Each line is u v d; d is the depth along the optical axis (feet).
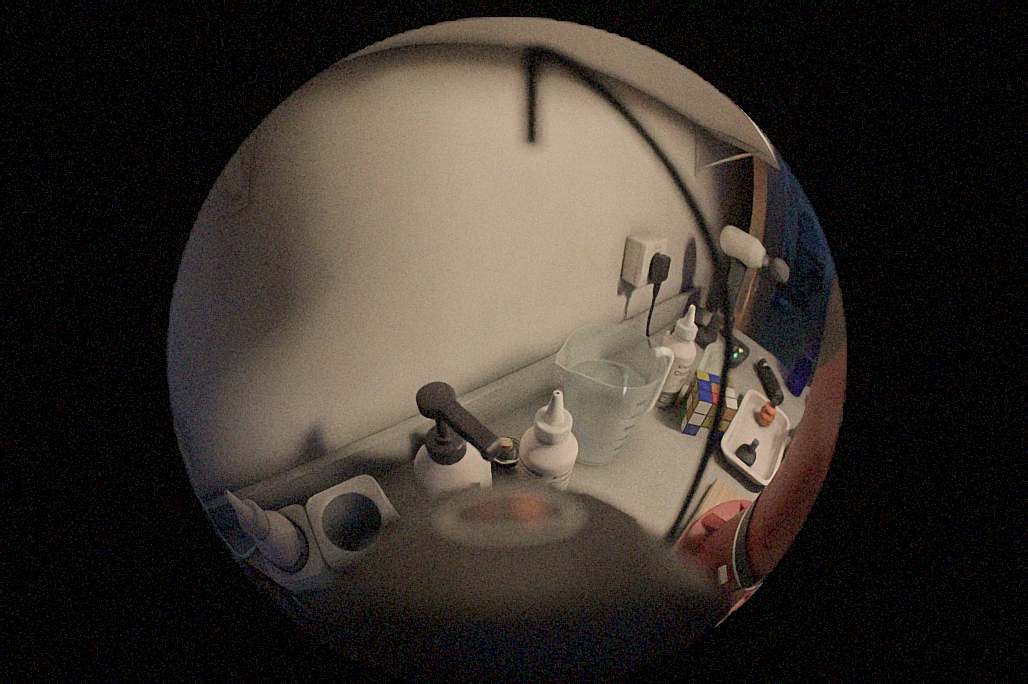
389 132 0.663
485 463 0.871
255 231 0.576
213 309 0.572
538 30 0.398
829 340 0.265
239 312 0.651
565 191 1.132
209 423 0.676
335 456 1.046
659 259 1.457
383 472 1.214
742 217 2.584
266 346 0.765
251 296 0.661
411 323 1.067
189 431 0.583
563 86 0.824
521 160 0.953
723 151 1.692
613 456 1.227
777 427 1.297
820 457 0.267
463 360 1.301
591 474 1.234
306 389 0.929
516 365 1.514
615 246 1.486
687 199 0.178
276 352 0.798
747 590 0.405
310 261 0.743
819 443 0.286
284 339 0.800
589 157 1.094
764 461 1.140
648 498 1.116
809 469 0.322
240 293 0.629
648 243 1.419
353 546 0.854
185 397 0.548
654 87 0.815
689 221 1.824
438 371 1.253
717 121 0.927
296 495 0.977
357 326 0.947
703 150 1.516
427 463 0.820
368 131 0.625
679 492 1.117
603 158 1.133
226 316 0.620
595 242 1.386
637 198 1.391
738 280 1.600
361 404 1.106
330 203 0.690
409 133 0.699
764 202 1.528
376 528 0.941
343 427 1.103
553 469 0.893
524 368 1.469
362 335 0.974
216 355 0.636
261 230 0.589
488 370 1.419
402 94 0.598
